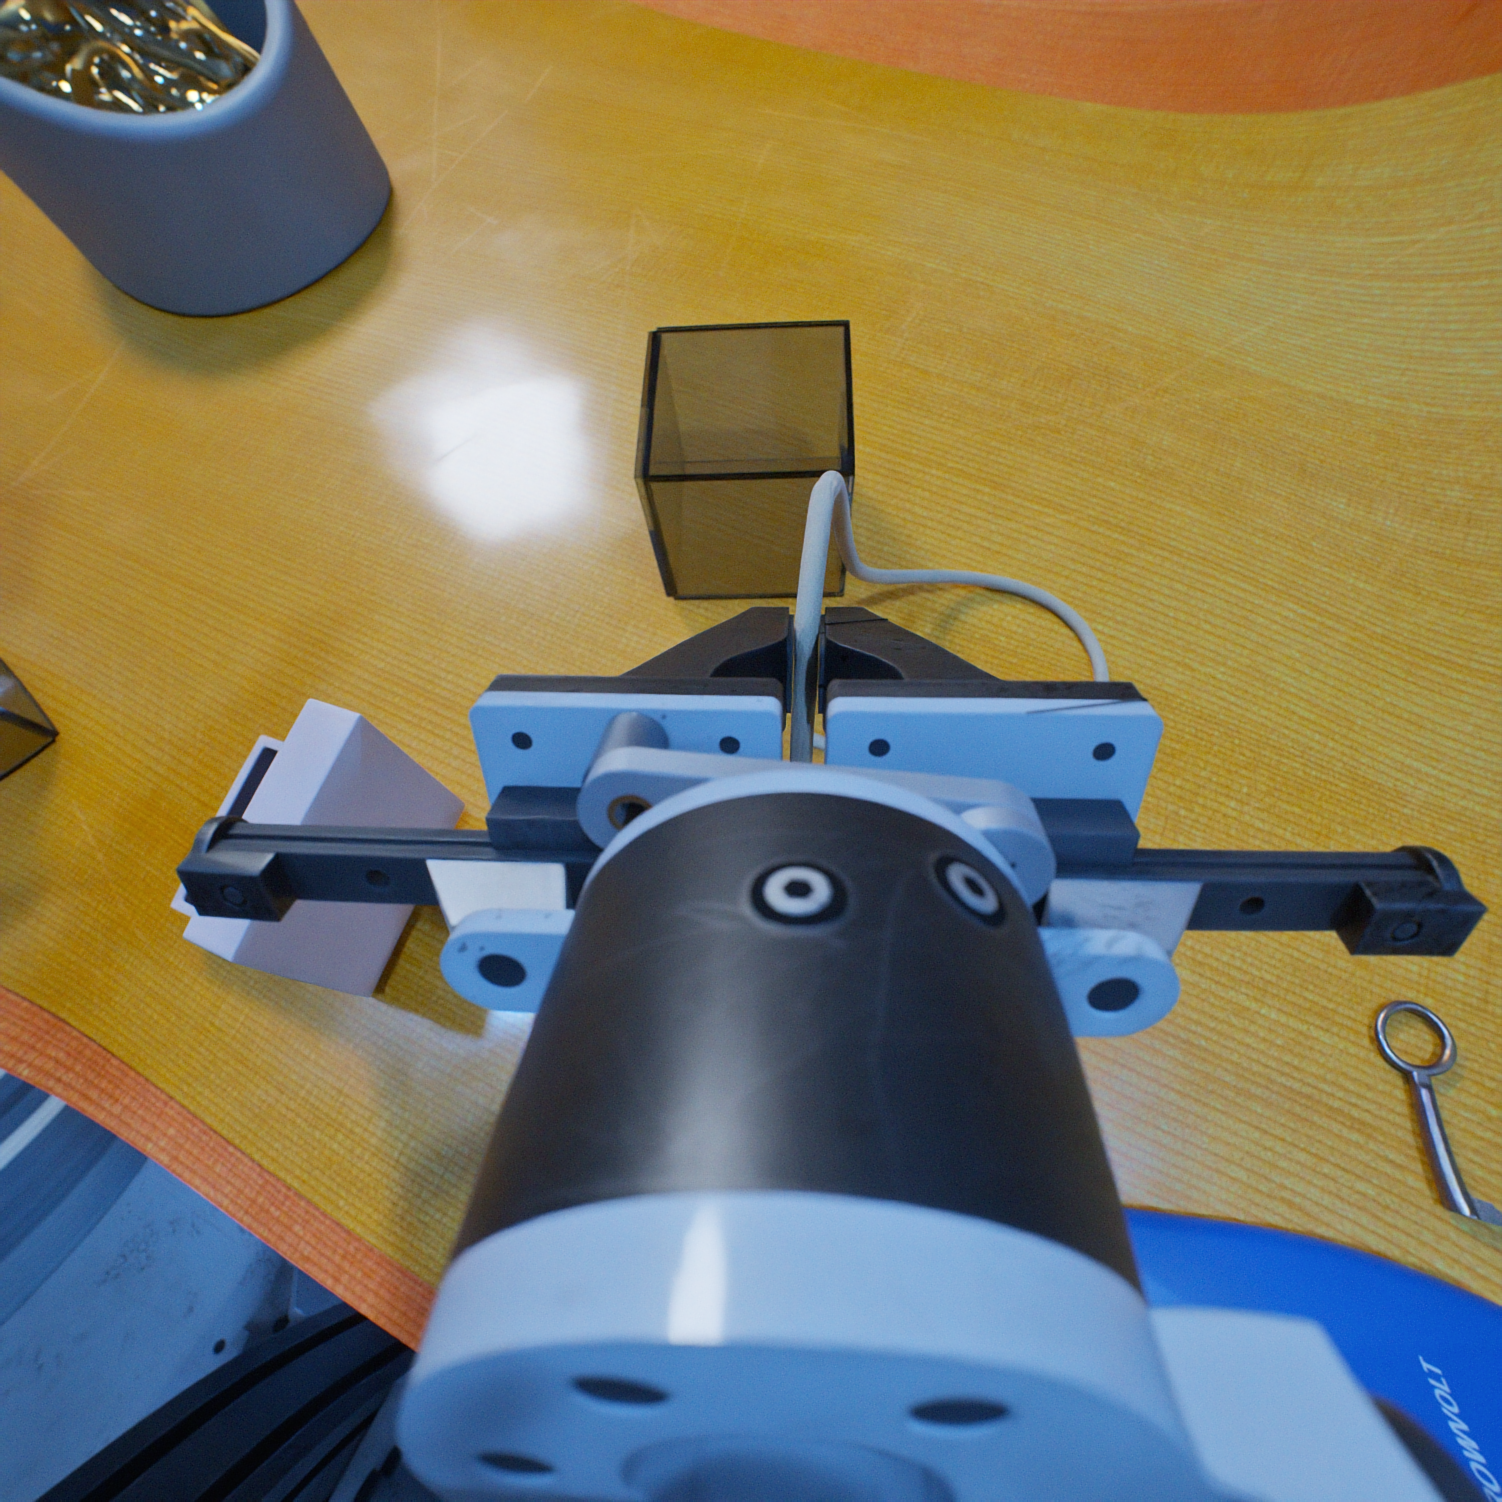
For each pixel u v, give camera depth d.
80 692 0.363
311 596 0.372
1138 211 0.438
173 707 0.356
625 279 0.438
